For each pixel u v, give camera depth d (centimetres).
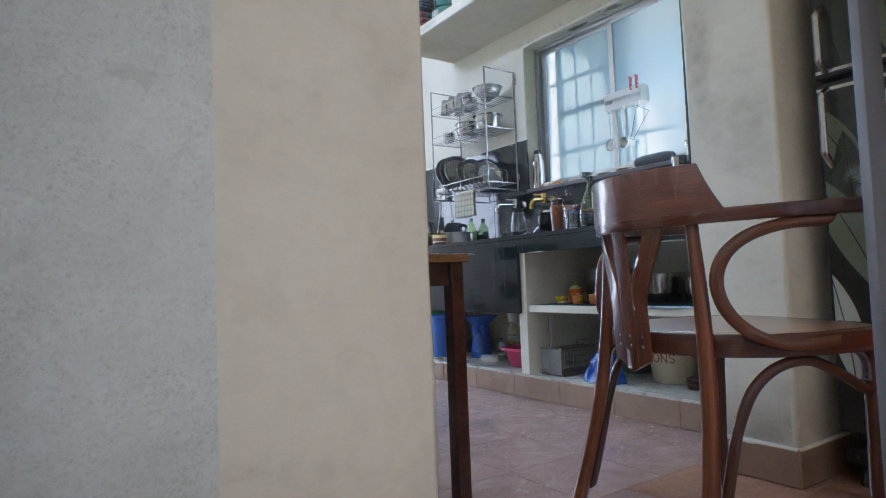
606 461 190.8
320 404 88.9
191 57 82.1
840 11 161.7
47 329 71.1
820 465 165.7
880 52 74.1
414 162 100.7
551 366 289.8
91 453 72.7
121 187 76.4
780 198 165.9
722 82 179.2
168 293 78.6
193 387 79.5
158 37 80.0
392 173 98.2
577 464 188.9
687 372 253.8
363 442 92.3
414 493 96.6
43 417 70.3
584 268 321.6
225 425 81.4
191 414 79.2
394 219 97.9
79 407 72.3
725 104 178.5
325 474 88.7
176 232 79.6
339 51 94.4
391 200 97.8
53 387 71.0
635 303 120.4
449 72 451.8
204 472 79.6
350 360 92.0
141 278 76.9
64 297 72.2
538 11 364.6
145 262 77.3
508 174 396.4
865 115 74.2
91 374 73.2
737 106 175.5
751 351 107.1
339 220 92.5
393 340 96.3
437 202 464.3
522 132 385.8
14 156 70.4
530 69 388.2
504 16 369.8
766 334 105.1
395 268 97.4
